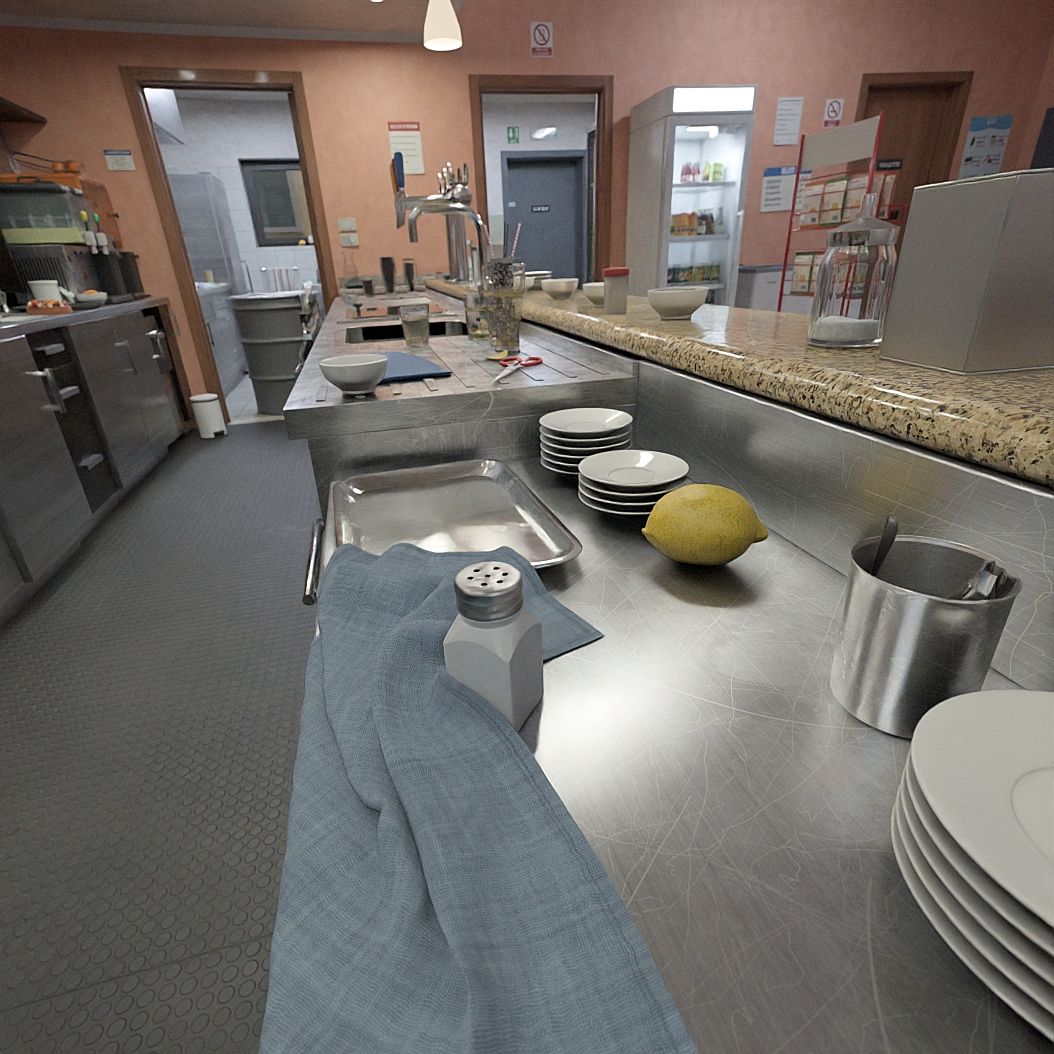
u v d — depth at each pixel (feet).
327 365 2.569
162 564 7.957
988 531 1.277
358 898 0.904
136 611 6.887
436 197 7.951
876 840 0.958
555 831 0.990
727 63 14.441
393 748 1.100
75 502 8.073
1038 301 1.488
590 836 0.983
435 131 13.552
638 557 1.859
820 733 1.166
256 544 8.391
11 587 6.657
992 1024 0.739
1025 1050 0.717
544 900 0.887
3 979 3.385
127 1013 3.190
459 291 7.406
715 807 1.024
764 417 1.938
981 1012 0.750
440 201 7.982
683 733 1.180
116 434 9.776
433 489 2.462
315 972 0.815
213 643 6.221
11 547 6.741
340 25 12.153
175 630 6.482
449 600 1.574
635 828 0.993
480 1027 0.699
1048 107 16.329
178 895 3.752
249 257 22.488
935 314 1.611
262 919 3.585
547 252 25.698
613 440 2.435
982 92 16.181
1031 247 1.432
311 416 2.530
